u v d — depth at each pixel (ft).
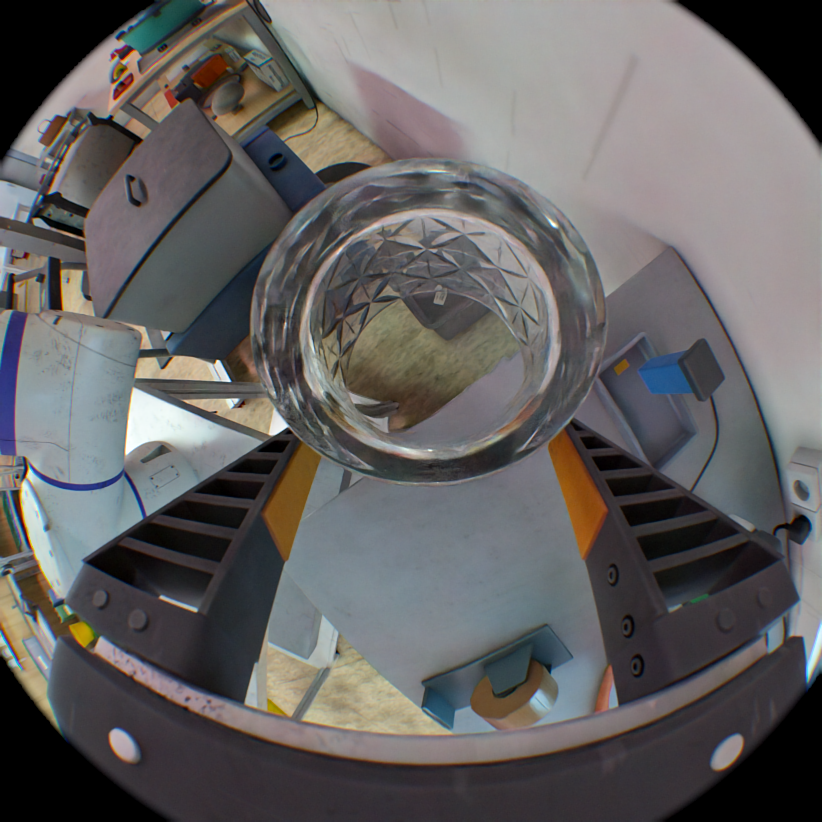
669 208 1.034
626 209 1.317
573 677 1.281
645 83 0.583
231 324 3.264
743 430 1.129
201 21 1.381
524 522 1.305
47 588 4.873
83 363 0.740
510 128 1.578
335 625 1.443
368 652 1.426
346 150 4.190
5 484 4.361
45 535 0.639
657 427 1.187
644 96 0.647
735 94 0.278
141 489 1.224
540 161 1.634
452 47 1.180
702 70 0.310
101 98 3.255
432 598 1.369
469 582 1.344
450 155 2.592
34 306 5.999
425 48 1.337
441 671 1.377
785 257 0.563
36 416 0.592
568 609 1.284
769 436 1.111
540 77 0.993
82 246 3.526
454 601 1.355
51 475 0.690
